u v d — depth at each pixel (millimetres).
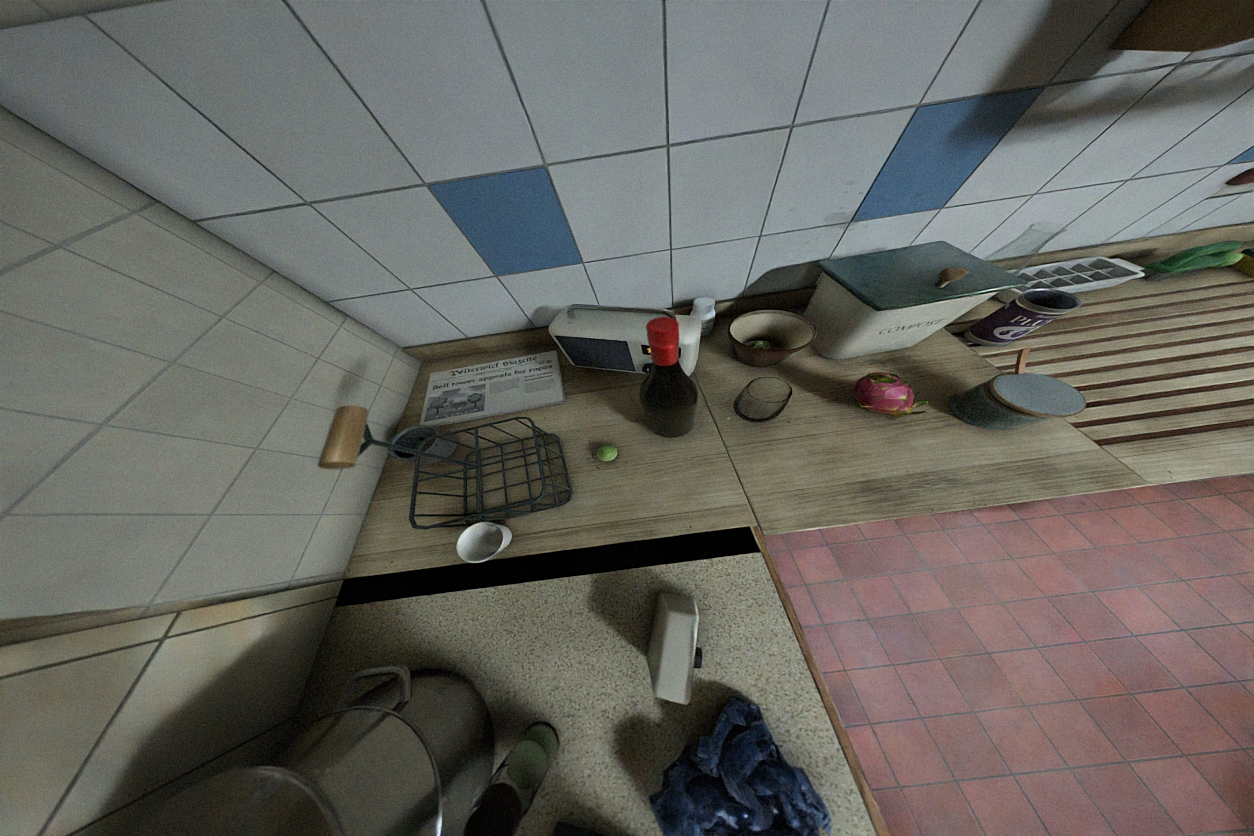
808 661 312
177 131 284
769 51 283
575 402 557
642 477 454
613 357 513
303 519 388
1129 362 488
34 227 258
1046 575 986
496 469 488
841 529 1131
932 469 417
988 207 481
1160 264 571
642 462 469
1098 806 716
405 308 527
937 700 845
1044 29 293
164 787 244
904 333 485
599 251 467
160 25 229
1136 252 623
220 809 185
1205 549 985
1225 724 769
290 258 416
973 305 432
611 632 344
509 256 456
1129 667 845
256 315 397
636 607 356
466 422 555
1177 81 349
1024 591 968
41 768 203
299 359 433
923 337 514
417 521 448
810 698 296
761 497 418
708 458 461
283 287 438
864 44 287
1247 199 534
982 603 960
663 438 491
